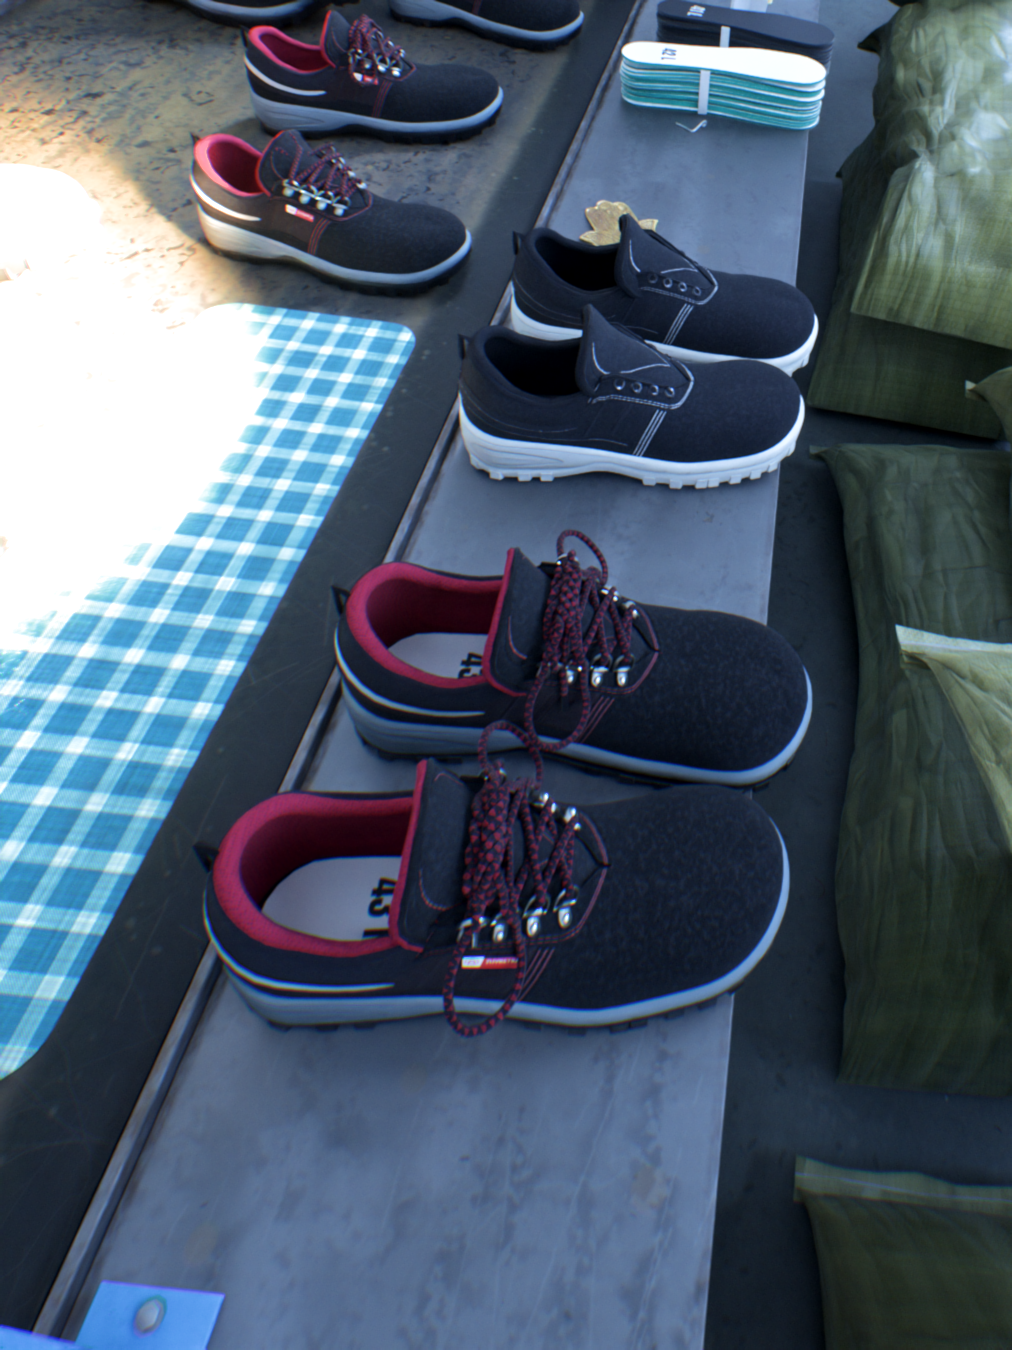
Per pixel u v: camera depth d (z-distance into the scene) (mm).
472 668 658
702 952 521
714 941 524
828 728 1455
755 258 1100
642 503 821
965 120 1712
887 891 1061
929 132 1718
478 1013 518
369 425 850
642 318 903
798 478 1819
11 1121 486
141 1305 441
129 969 538
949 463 1521
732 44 1444
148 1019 522
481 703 592
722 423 816
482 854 476
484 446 797
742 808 577
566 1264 469
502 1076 521
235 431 829
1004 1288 849
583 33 1481
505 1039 533
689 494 834
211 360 887
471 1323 451
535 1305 457
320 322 941
